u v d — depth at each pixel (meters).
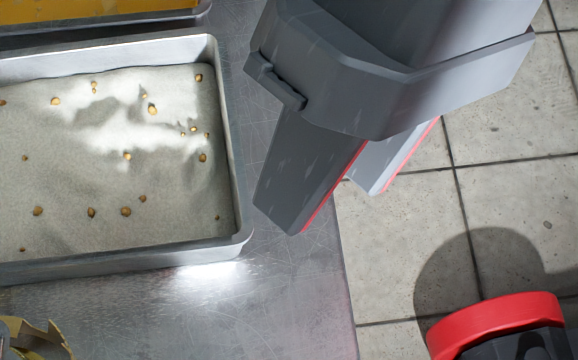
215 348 0.621
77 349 0.620
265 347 0.622
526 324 1.365
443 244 1.629
